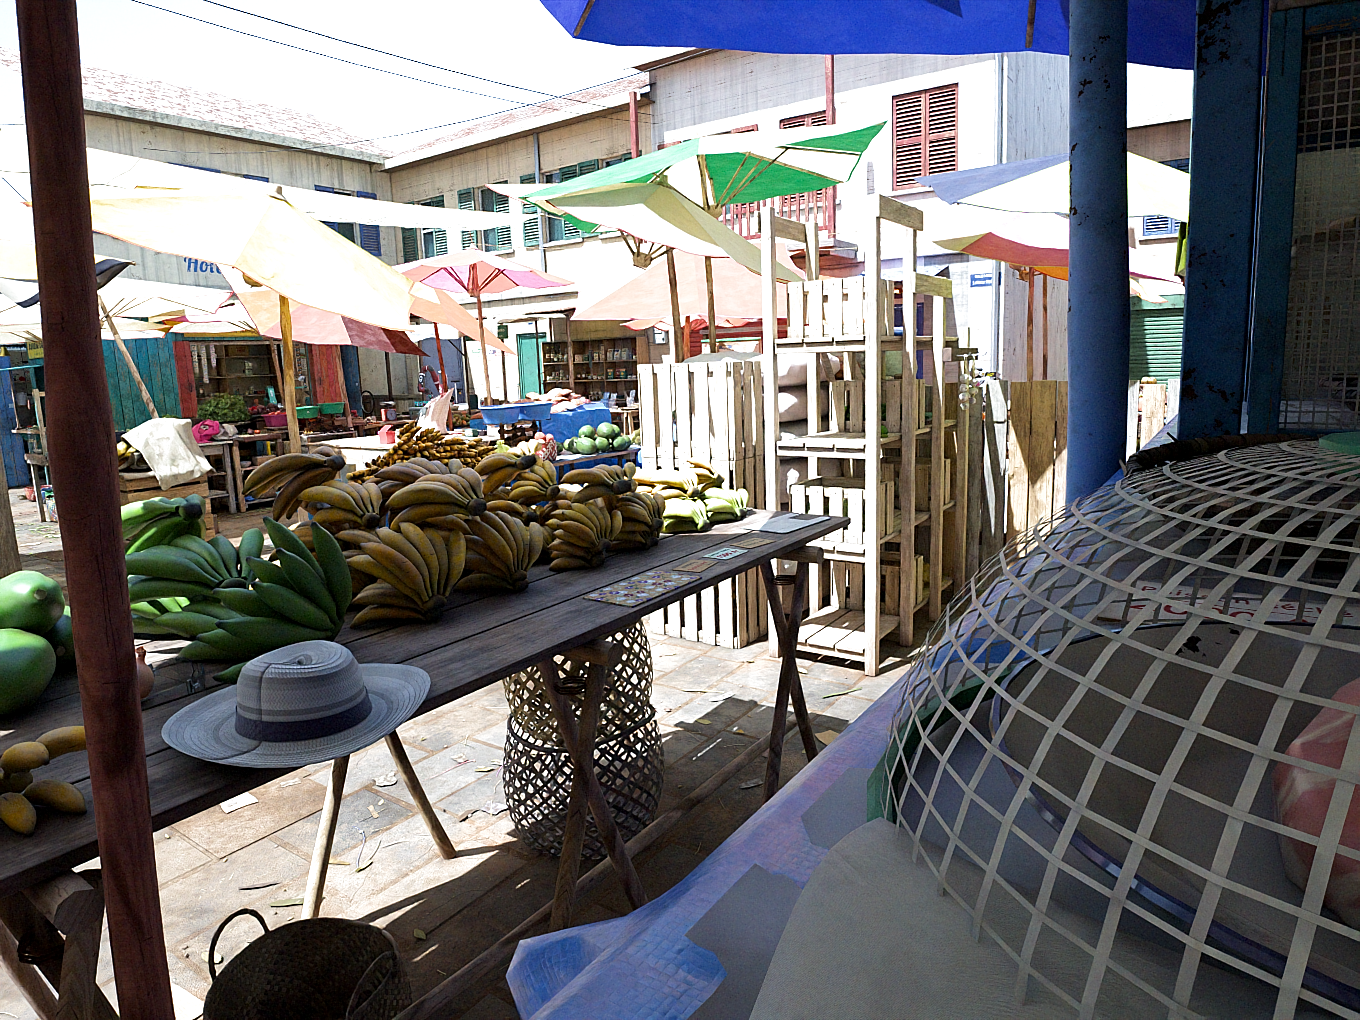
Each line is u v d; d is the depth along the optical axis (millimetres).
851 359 4411
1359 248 830
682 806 2110
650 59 12289
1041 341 12473
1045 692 220
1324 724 186
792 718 2607
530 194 4233
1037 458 4511
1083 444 869
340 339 8969
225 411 9100
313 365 13289
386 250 16843
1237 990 139
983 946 138
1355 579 120
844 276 11614
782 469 4218
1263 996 138
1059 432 4424
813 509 3790
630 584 1858
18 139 3764
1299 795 165
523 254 15020
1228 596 282
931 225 6051
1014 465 4588
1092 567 438
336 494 1708
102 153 4043
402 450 4925
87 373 761
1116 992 132
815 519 2520
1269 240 806
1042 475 4511
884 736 253
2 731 1173
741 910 175
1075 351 859
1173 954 148
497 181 15099
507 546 1754
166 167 4313
